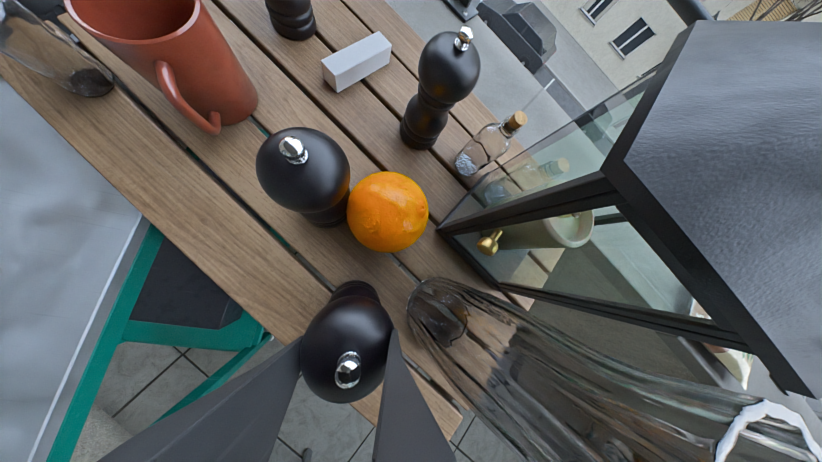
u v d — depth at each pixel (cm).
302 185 11.1
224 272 19.0
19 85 17.4
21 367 17.3
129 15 15.0
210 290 51.8
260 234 20.2
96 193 20.9
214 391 7.8
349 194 18.9
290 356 10.6
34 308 18.2
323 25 26.0
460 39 14.6
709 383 38.2
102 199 20.9
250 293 19.2
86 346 19.1
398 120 27.5
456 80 15.8
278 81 23.3
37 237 19.1
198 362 72.8
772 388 41.0
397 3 33.0
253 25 23.7
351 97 25.2
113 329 21.3
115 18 14.4
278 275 20.0
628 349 51.7
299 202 11.6
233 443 7.3
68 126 17.9
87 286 19.4
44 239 19.2
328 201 12.5
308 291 20.4
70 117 18.0
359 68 24.2
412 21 33.1
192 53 14.4
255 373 8.7
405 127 23.9
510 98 35.6
